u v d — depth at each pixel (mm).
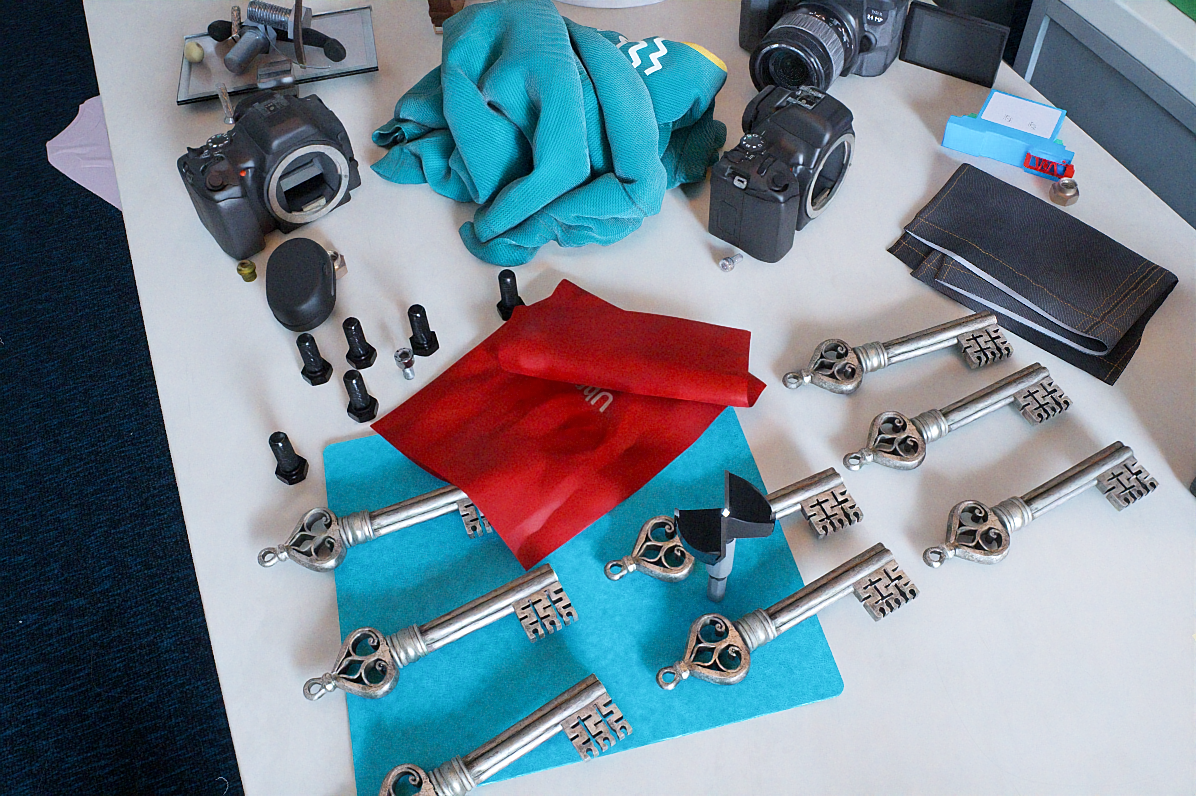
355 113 873
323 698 558
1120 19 804
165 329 729
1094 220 763
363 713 549
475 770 512
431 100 795
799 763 528
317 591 598
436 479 639
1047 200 778
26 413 1743
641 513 619
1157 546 595
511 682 557
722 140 824
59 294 1915
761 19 868
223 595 598
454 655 568
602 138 739
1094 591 580
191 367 706
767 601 581
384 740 540
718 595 575
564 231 744
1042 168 792
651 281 740
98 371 1794
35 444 1701
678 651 565
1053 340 687
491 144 736
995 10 1747
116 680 1441
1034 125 797
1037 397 645
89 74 2351
